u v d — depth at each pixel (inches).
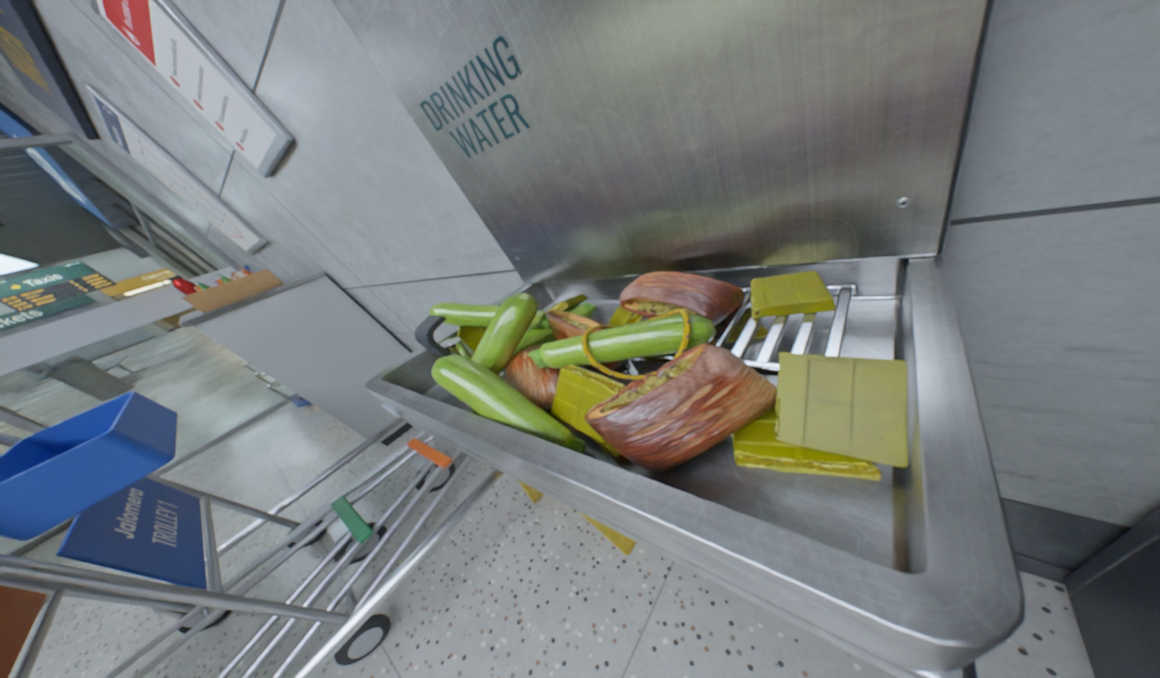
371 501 52.55
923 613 4.46
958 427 6.44
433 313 19.48
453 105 17.01
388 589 31.13
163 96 37.39
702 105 11.86
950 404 6.90
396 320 57.37
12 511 20.33
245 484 68.58
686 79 11.54
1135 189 9.78
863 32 8.92
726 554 5.92
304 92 24.95
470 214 25.94
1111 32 8.23
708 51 10.72
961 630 4.23
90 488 22.34
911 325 9.58
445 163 20.42
